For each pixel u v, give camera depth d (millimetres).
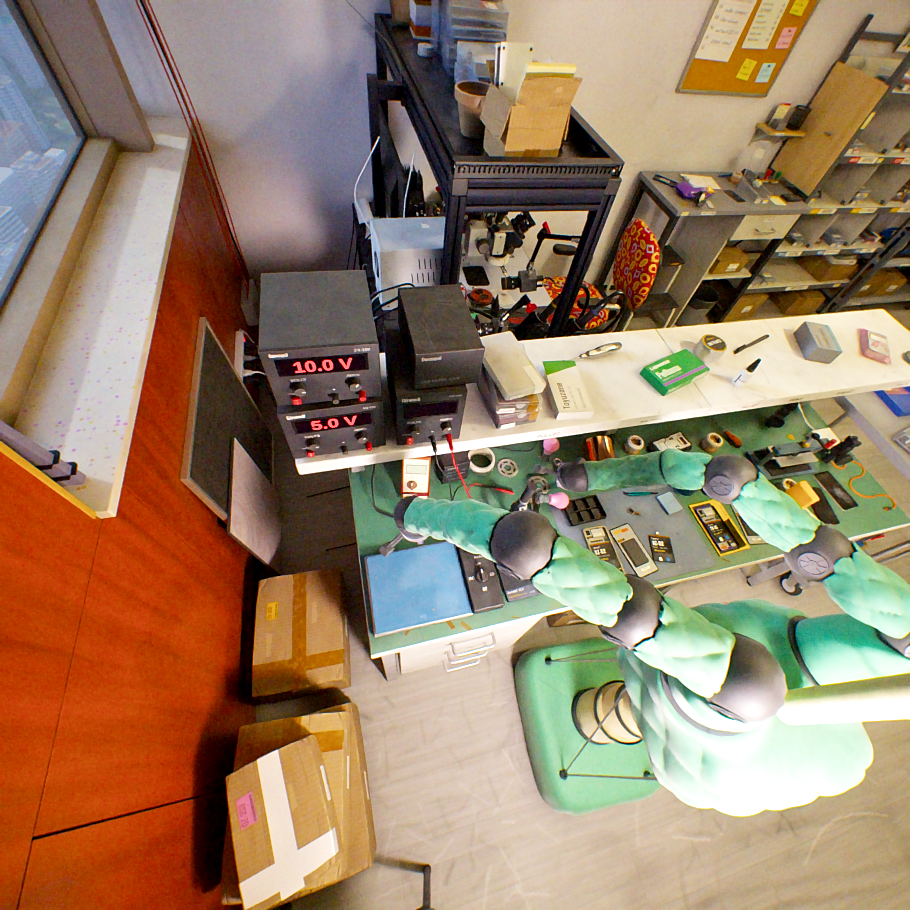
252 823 974
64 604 726
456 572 1172
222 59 1728
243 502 1609
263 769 1029
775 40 2137
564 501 1293
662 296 2977
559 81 920
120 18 1576
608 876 1444
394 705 1649
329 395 763
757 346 1269
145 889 829
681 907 1421
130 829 811
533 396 934
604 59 2041
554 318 1480
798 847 1545
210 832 1123
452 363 762
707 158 2575
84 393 996
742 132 2497
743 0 1971
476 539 656
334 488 2136
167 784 958
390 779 1523
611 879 1441
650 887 1440
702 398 1118
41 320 1058
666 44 2053
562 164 1037
